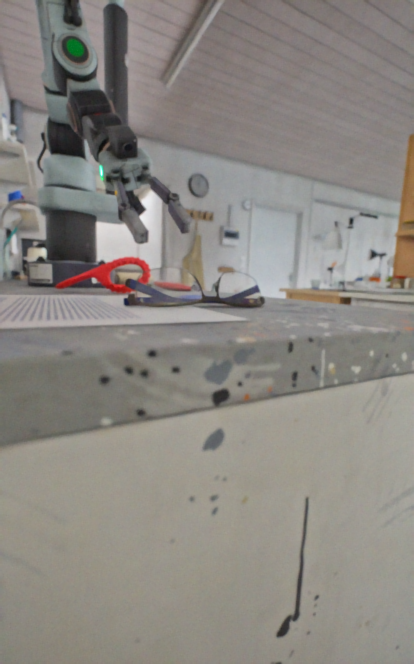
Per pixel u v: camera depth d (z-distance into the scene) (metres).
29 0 1.799
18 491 0.097
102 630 0.118
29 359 0.093
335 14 1.817
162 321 0.171
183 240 3.880
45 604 0.106
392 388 0.183
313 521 0.167
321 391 0.155
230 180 4.053
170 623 0.133
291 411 0.147
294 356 0.143
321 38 1.999
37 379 0.095
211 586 0.140
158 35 2.023
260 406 0.138
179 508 0.126
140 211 0.425
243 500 0.141
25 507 0.099
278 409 0.143
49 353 0.097
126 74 0.665
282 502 0.154
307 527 0.166
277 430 0.145
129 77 2.459
